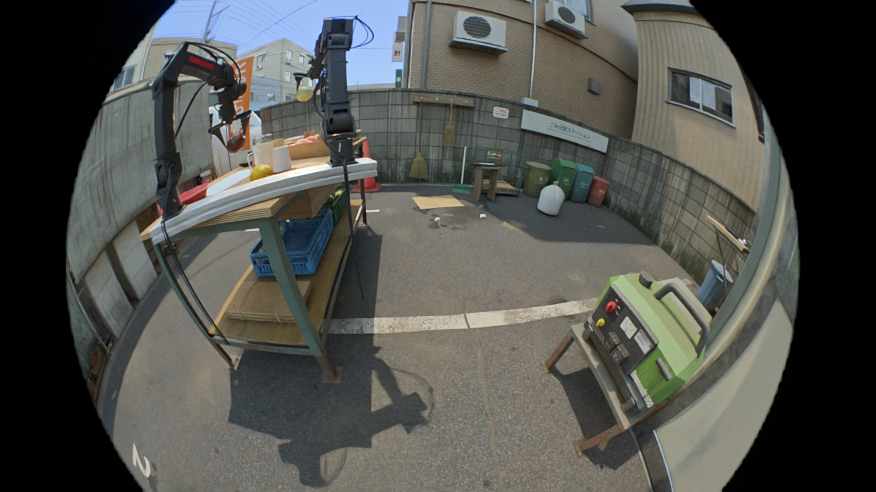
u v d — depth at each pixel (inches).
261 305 31.50
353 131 19.40
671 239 83.02
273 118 92.91
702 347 11.61
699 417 10.36
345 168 18.71
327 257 47.39
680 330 15.60
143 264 36.10
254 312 30.03
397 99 101.56
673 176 73.98
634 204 110.48
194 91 40.17
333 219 58.35
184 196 16.51
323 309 35.32
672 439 13.78
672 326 16.31
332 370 33.40
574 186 124.83
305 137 45.13
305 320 25.41
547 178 117.48
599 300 27.97
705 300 47.43
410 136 115.10
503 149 120.89
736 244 13.33
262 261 41.83
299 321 25.37
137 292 31.69
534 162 118.43
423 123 111.50
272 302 32.41
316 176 18.90
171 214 11.09
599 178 122.79
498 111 110.29
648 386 16.13
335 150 18.67
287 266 21.46
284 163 25.39
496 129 116.91
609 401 21.39
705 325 11.74
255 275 40.39
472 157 126.24
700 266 61.93
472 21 83.58
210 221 14.88
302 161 32.41
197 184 73.92
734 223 35.29
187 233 15.86
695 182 58.54
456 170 130.11
